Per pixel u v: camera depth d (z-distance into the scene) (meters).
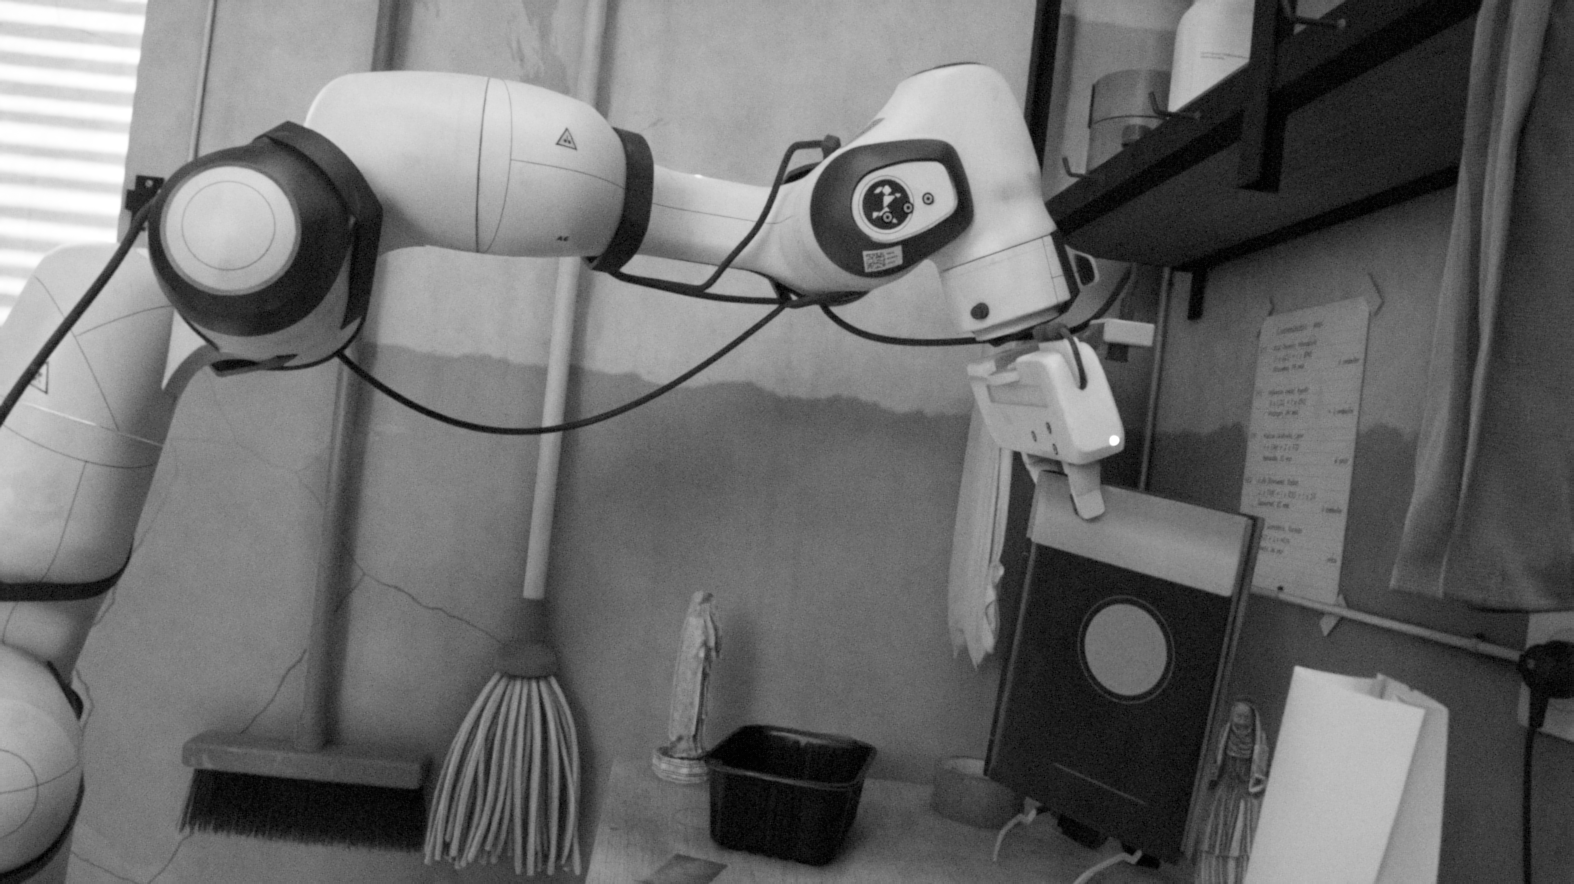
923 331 1.423
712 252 0.868
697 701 1.240
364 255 0.701
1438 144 0.795
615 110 1.387
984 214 0.795
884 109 0.806
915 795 1.302
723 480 1.408
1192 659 0.776
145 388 0.683
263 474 1.365
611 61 1.385
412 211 0.718
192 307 0.634
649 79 1.389
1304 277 1.101
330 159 0.669
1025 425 0.843
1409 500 0.903
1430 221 0.910
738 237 0.872
